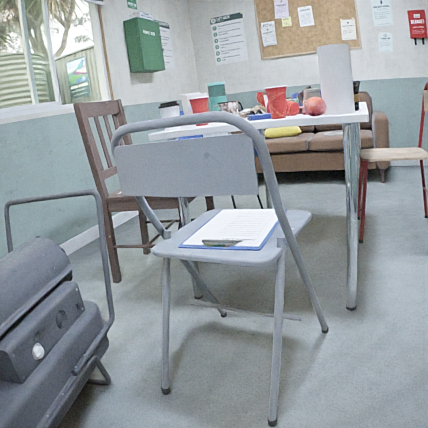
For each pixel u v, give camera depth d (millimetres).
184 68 3870
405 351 1059
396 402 872
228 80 4053
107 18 2651
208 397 1022
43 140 2156
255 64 3875
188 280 1793
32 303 896
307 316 1355
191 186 763
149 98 3261
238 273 1794
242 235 972
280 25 3608
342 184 3170
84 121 1615
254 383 1054
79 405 1028
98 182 1689
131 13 2938
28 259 979
